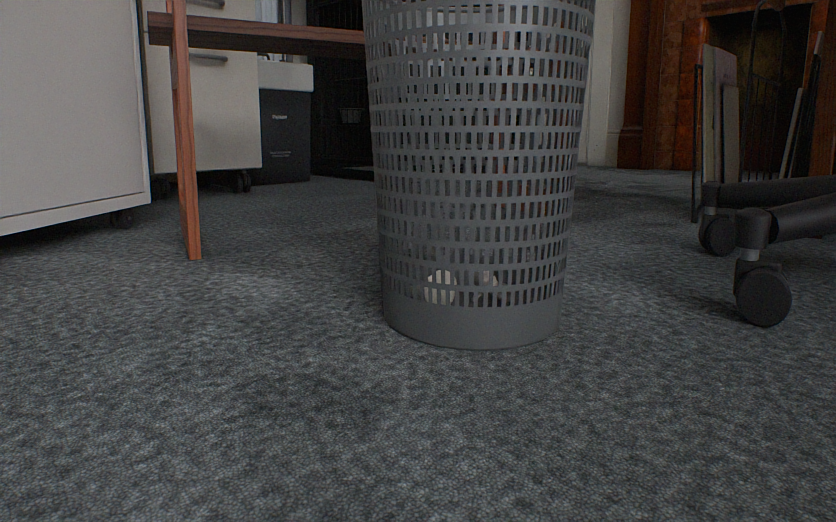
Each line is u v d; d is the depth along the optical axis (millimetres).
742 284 542
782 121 2570
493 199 451
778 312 527
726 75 1264
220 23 837
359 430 354
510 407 384
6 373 437
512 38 424
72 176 893
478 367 449
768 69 2560
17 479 304
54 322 554
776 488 297
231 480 303
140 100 1070
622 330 532
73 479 304
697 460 322
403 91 459
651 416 372
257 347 490
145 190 1095
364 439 344
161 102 1425
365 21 501
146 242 950
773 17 2535
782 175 1059
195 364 454
